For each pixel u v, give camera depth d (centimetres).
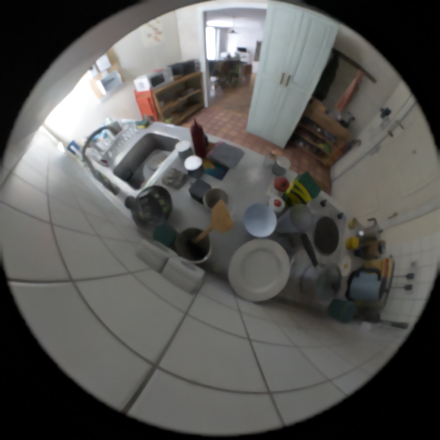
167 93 150.3
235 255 34.6
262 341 11.5
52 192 8.9
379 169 56.2
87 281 6.3
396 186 33.1
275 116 128.8
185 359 5.3
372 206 63.8
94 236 14.1
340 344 8.1
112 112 93.3
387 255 32.4
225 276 41.4
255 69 330.2
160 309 10.9
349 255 41.9
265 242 35.6
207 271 41.9
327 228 44.9
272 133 157.3
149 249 21.4
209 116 197.4
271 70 72.3
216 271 39.9
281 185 46.0
